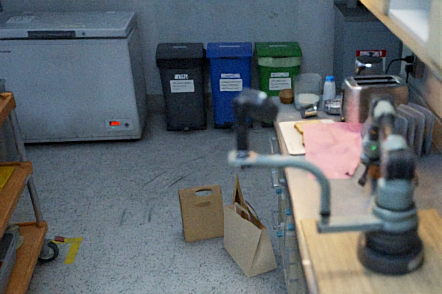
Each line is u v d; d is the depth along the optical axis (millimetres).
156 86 4641
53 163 3865
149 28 4408
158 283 2791
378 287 1392
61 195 3496
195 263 2942
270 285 2807
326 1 4539
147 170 3824
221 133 4403
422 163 2045
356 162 2009
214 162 3964
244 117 1232
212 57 4158
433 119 2033
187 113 4365
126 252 3005
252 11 4475
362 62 2392
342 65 4357
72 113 3995
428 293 1379
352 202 1784
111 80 3929
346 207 1756
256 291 2764
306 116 2370
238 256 2936
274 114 1255
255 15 4494
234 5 4429
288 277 1923
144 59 4518
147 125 4489
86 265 2896
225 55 4168
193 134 4368
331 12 4589
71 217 3283
